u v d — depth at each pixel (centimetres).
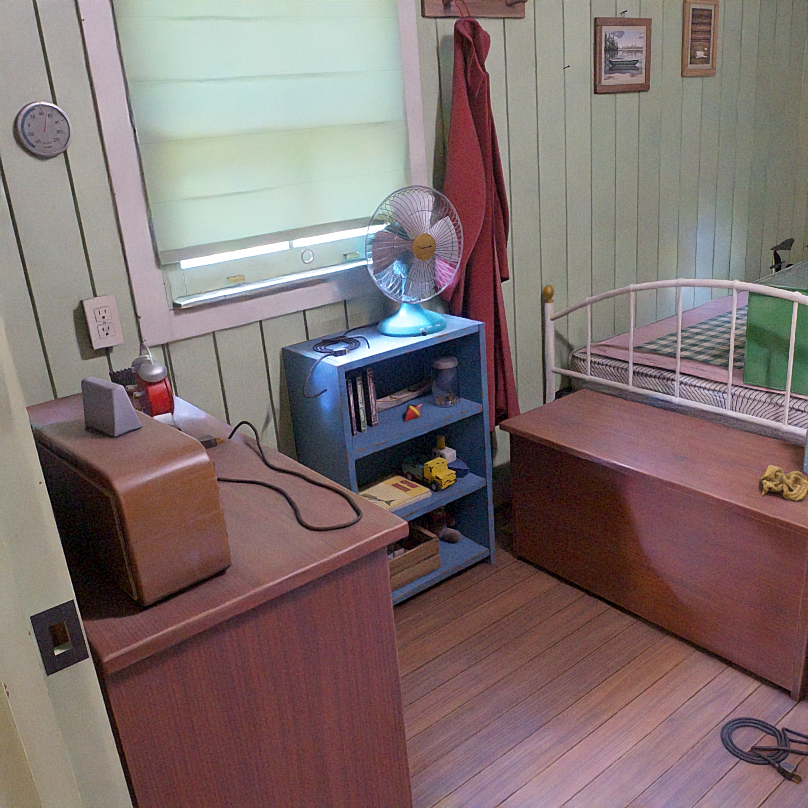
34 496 62.3
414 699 192.3
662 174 300.9
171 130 179.1
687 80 297.9
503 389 245.9
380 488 232.7
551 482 226.2
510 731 179.7
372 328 224.3
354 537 104.7
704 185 320.0
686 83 297.9
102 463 89.9
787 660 179.7
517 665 201.1
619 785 162.8
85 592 96.9
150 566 90.3
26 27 158.8
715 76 308.5
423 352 243.5
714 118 314.2
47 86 163.7
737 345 265.5
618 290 245.4
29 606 64.0
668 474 192.0
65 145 166.9
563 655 203.3
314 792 110.2
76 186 171.7
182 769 95.4
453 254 212.0
